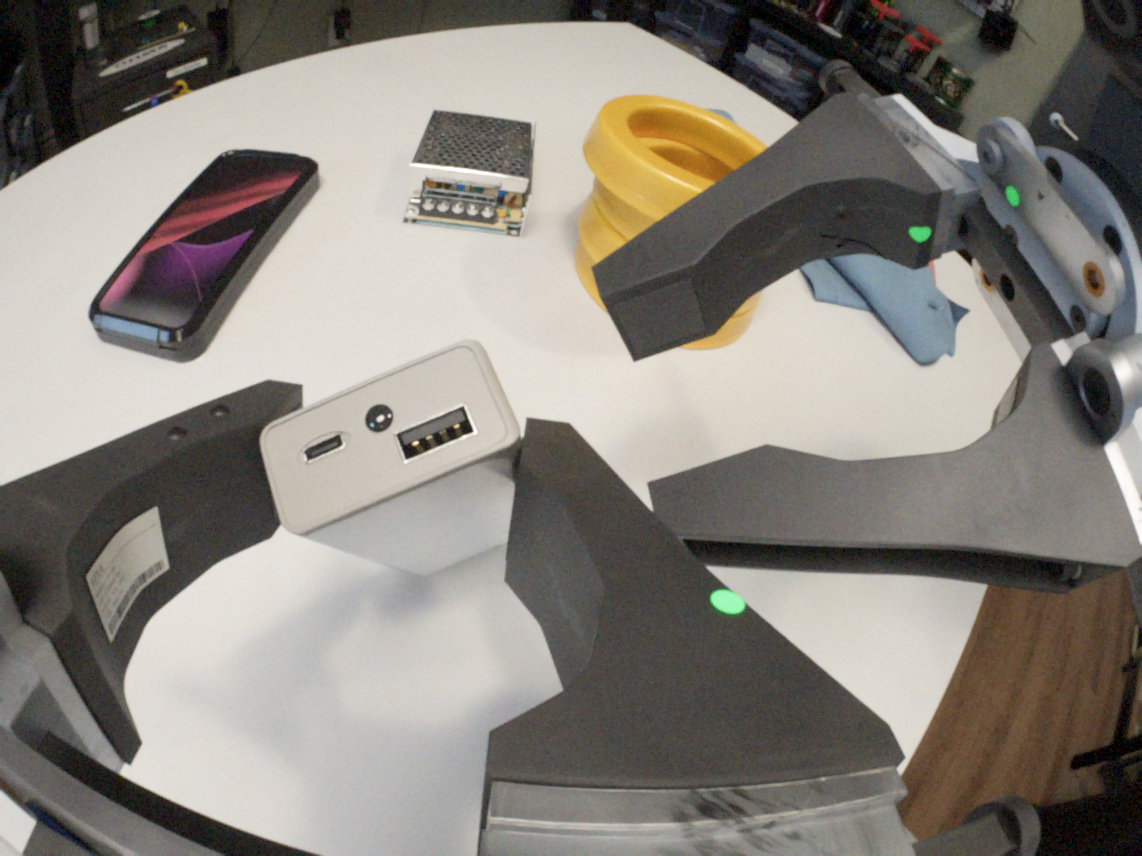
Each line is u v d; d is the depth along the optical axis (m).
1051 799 0.882
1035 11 0.893
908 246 0.107
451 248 0.328
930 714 0.234
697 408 0.306
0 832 0.077
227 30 1.007
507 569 0.100
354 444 0.088
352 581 0.211
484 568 0.229
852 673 0.240
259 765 0.158
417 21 1.502
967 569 0.082
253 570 0.200
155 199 0.296
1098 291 0.066
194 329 0.230
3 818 0.084
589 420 0.283
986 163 0.085
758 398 0.323
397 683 0.194
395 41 0.506
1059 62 0.940
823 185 0.102
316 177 0.320
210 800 0.143
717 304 0.117
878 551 0.090
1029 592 1.274
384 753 0.177
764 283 0.123
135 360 0.231
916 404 0.367
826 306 0.398
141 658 0.163
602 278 0.110
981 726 0.995
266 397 0.096
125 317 0.218
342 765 0.169
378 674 0.193
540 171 0.399
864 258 0.408
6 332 0.208
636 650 0.055
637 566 0.070
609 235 0.296
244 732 0.164
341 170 0.349
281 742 0.167
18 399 0.194
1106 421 0.058
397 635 0.204
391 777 0.172
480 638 0.212
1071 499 0.060
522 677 0.208
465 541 0.154
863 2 1.305
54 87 0.533
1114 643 1.264
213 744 0.156
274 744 0.165
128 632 0.060
